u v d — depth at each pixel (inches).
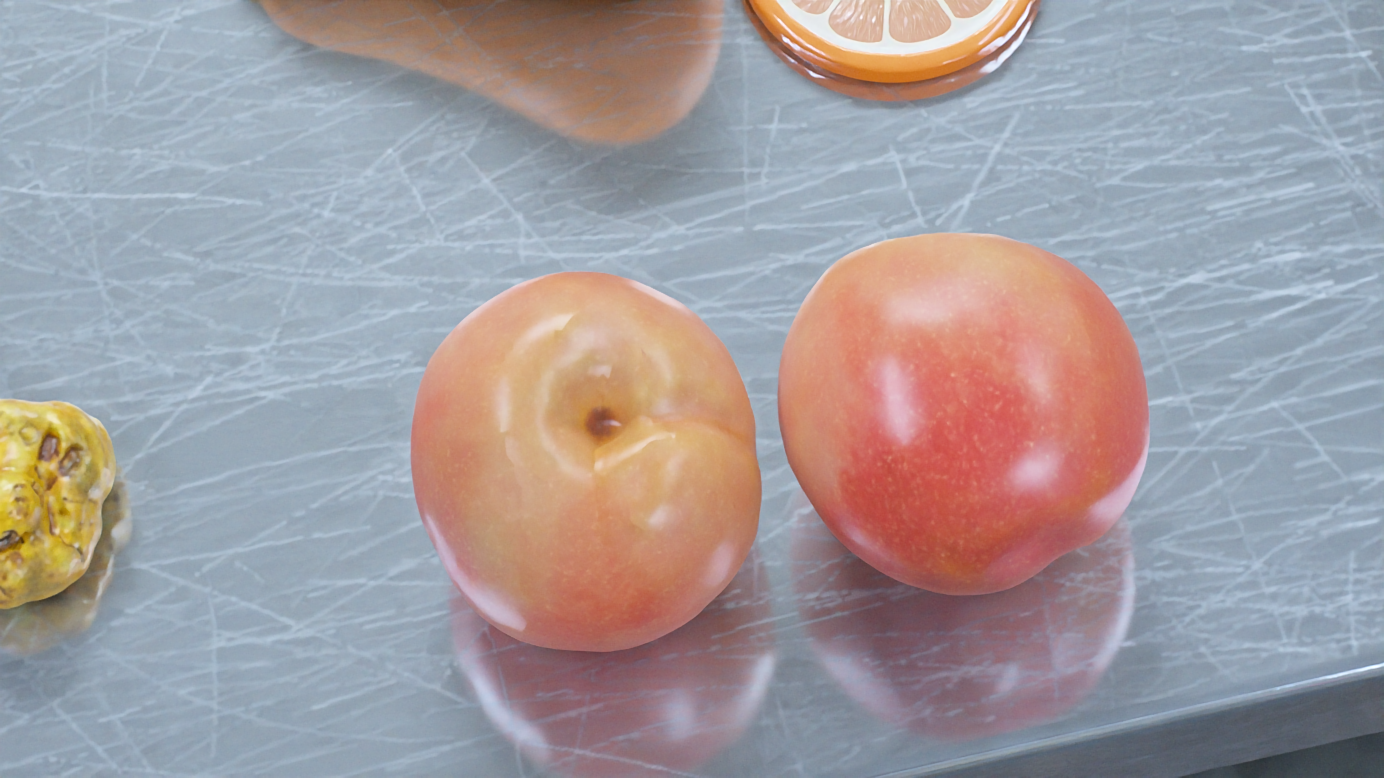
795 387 33.54
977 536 32.94
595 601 33.11
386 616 35.32
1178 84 37.29
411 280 36.86
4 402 35.34
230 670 35.18
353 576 35.52
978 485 32.72
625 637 33.61
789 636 34.98
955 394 32.67
